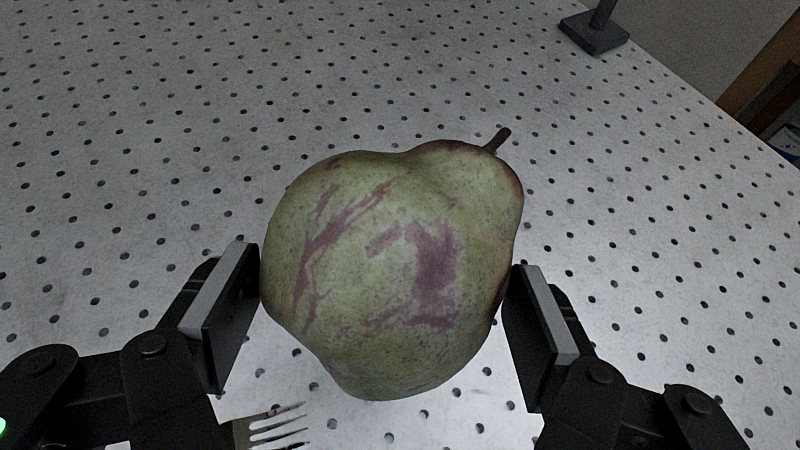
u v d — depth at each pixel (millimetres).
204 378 95
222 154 359
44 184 328
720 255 350
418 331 104
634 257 341
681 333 309
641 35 1392
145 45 424
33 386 74
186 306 102
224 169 351
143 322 279
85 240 306
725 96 743
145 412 72
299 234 104
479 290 111
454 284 106
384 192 105
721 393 288
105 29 432
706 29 1221
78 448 83
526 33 494
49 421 72
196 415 67
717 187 390
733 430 81
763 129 1127
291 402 261
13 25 424
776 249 358
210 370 98
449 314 108
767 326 318
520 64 461
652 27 1351
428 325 105
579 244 343
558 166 386
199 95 393
